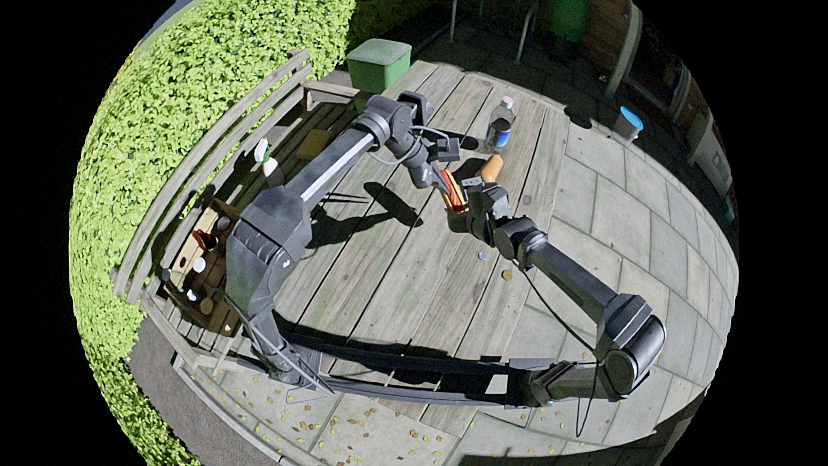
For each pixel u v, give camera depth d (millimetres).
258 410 1239
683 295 1434
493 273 773
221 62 1239
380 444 1196
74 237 521
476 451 1168
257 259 326
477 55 2466
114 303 1071
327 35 1950
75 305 519
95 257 791
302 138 1371
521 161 930
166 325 802
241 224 340
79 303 608
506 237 444
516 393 609
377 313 732
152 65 660
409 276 771
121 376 987
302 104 1441
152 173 1140
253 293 334
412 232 821
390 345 700
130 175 938
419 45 2446
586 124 2089
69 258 453
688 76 1296
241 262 332
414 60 2385
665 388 1157
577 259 1578
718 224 1731
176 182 861
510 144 961
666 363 1241
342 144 397
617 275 1529
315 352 655
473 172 906
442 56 2427
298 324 717
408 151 527
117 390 742
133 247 731
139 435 620
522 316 1452
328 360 682
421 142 546
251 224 341
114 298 1050
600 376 288
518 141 969
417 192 874
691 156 1954
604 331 269
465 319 724
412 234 819
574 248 1607
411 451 1178
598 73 2500
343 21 1966
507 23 2937
